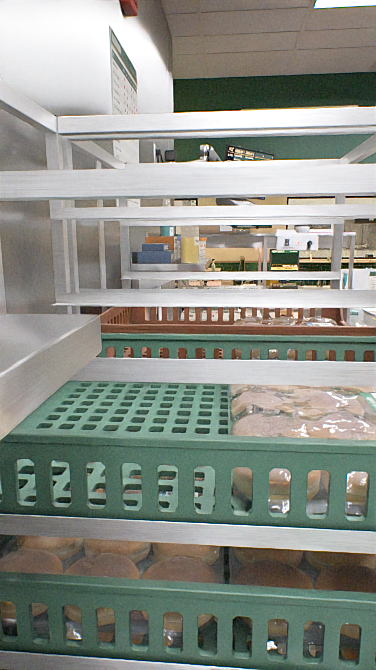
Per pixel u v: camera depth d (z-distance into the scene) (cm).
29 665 51.6
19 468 60.3
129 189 40.4
